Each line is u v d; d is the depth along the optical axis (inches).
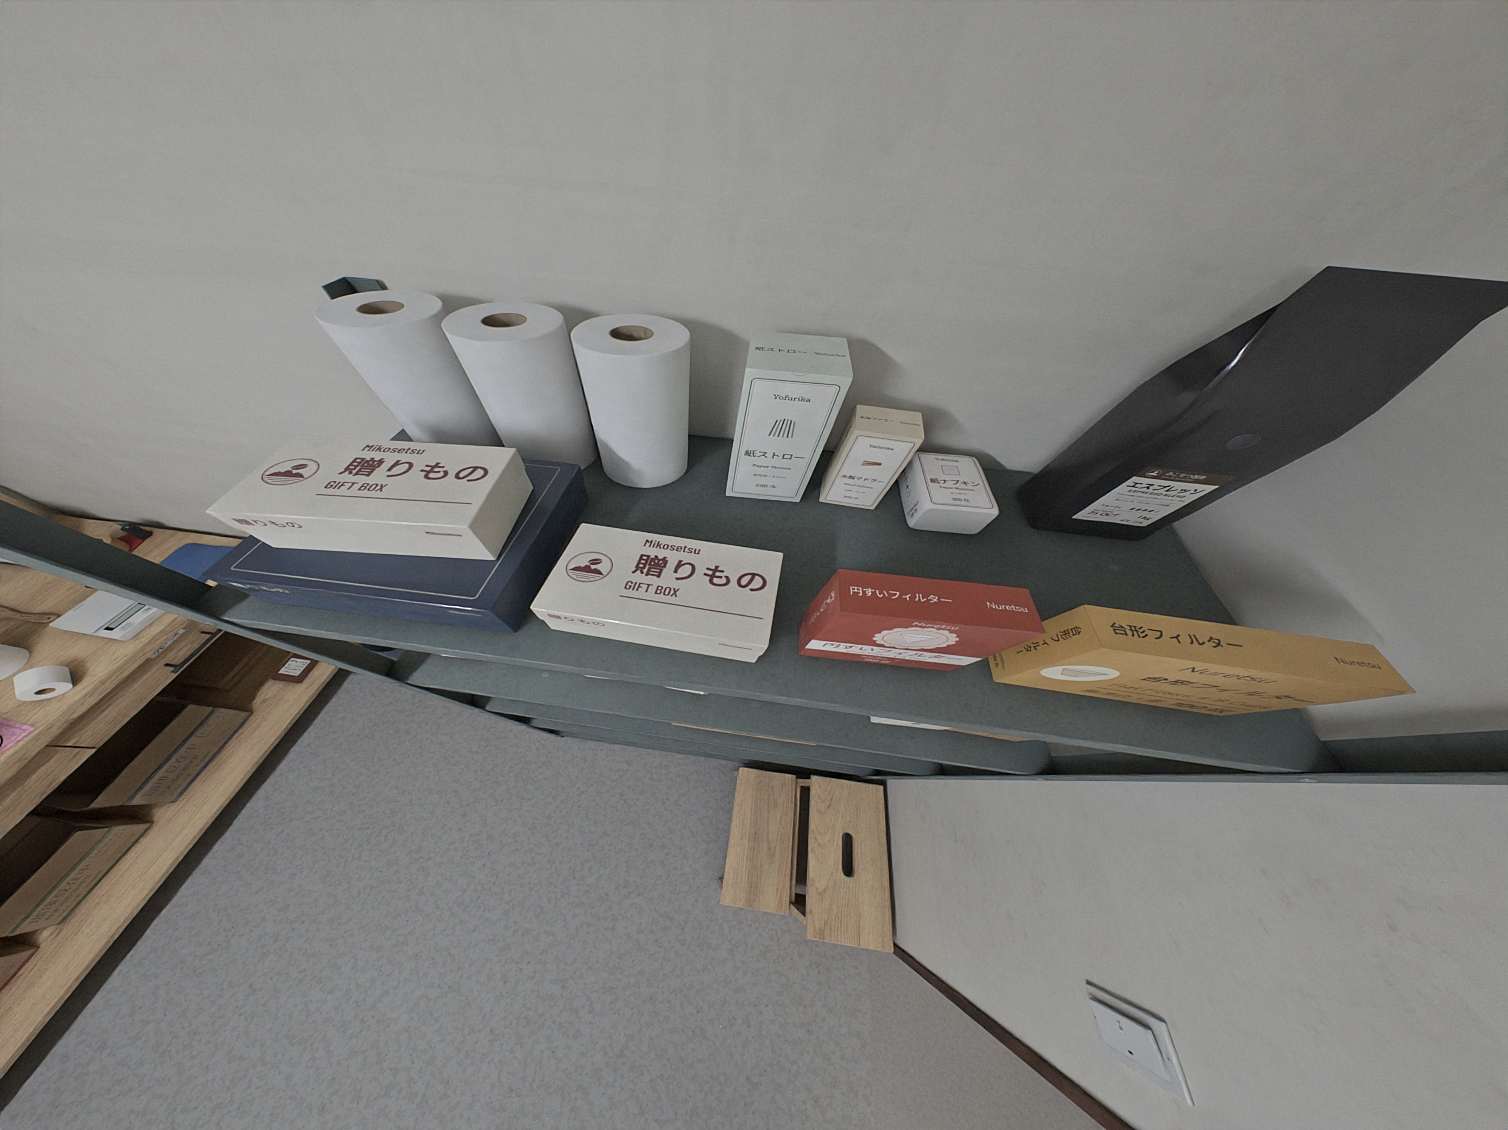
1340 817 16.01
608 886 55.11
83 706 39.36
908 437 18.04
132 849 50.71
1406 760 13.74
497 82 13.92
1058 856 27.07
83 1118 41.73
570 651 16.59
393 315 17.16
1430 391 16.10
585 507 21.82
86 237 20.70
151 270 21.82
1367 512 17.03
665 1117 43.35
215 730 56.79
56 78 15.40
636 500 22.33
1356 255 14.84
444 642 16.59
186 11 13.46
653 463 21.33
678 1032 47.15
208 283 22.04
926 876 39.95
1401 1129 13.42
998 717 15.65
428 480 15.14
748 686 15.99
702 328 20.53
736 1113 43.71
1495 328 14.95
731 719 27.59
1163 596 19.72
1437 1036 13.16
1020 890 29.34
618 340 16.60
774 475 21.03
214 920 51.34
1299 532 18.95
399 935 51.22
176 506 48.01
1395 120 12.11
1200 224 14.67
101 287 23.16
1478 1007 12.62
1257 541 20.39
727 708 28.05
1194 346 18.21
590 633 16.80
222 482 41.36
